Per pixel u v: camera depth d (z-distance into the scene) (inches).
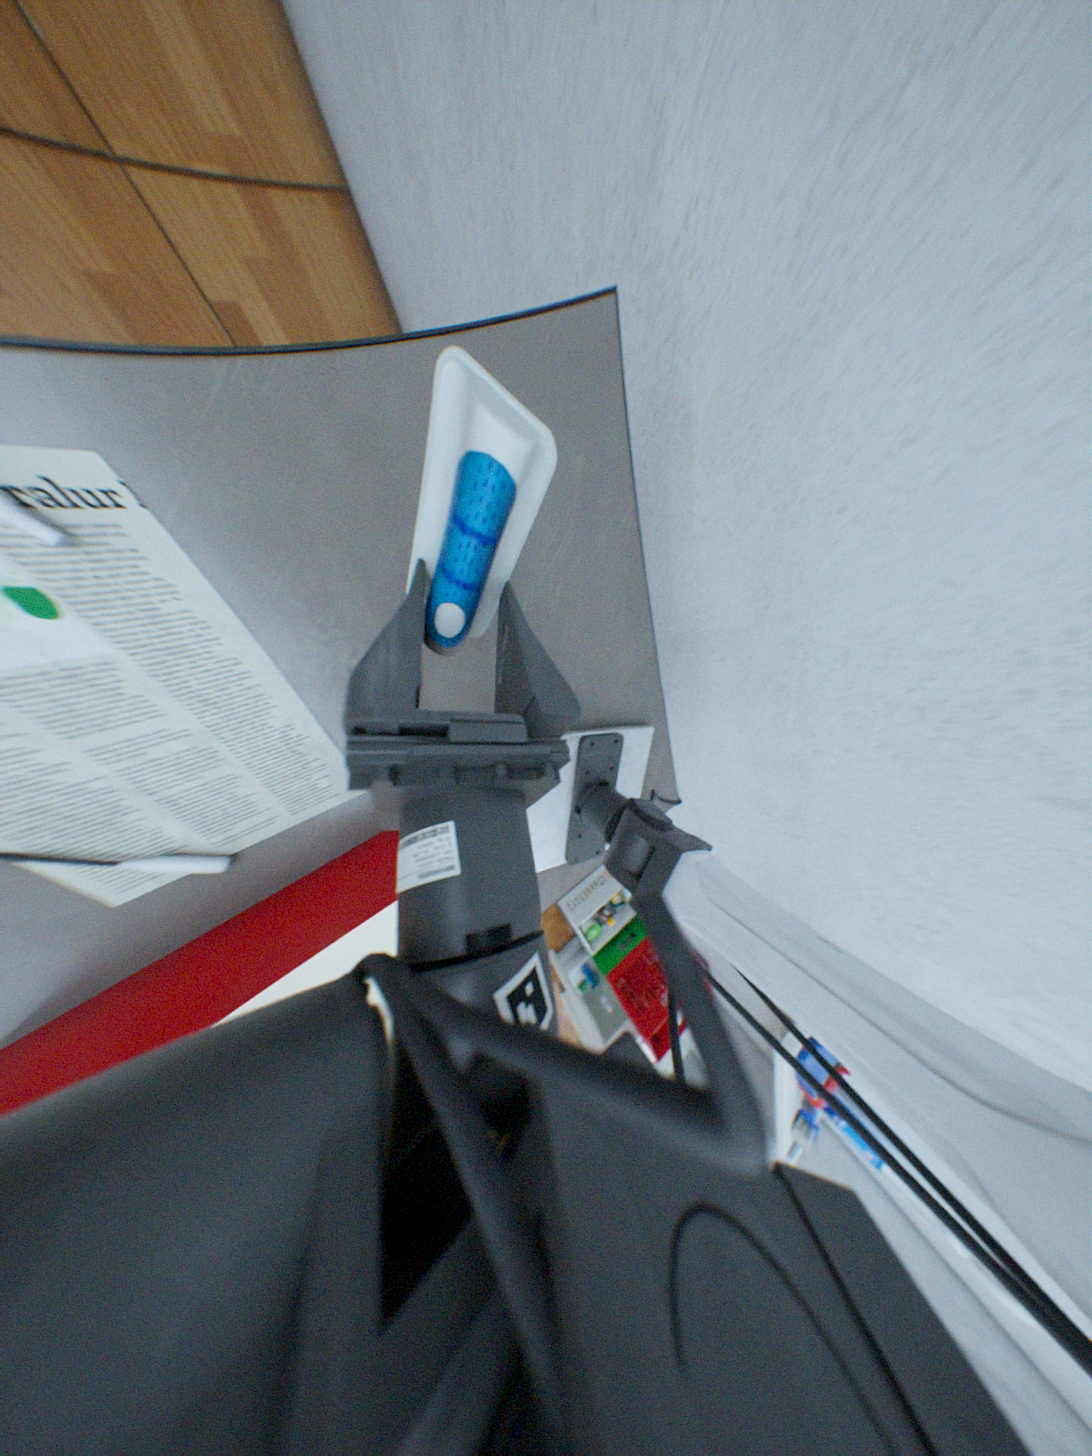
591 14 14.90
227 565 8.25
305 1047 2.78
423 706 11.56
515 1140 3.23
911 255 11.00
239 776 9.68
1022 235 10.01
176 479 7.60
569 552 12.34
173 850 9.61
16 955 9.15
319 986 3.45
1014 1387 40.58
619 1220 2.03
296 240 30.87
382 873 10.24
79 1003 10.03
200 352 7.38
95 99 26.98
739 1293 2.27
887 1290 2.79
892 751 16.65
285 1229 2.29
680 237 14.52
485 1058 3.38
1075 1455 39.12
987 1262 5.91
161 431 7.38
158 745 8.73
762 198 12.66
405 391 8.81
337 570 9.20
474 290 24.42
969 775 15.09
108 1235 2.07
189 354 7.35
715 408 15.55
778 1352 2.19
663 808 21.60
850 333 12.08
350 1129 2.56
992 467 11.21
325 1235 2.22
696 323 14.98
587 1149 2.21
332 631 9.58
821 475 13.79
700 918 9.51
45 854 8.64
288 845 10.96
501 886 4.19
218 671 8.74
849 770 18.75
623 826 12.13
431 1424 2.11
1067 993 17.55
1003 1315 40.42
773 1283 2.37
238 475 7.93
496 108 18.78
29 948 9.19
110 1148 2.25
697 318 14.90
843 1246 2.86
